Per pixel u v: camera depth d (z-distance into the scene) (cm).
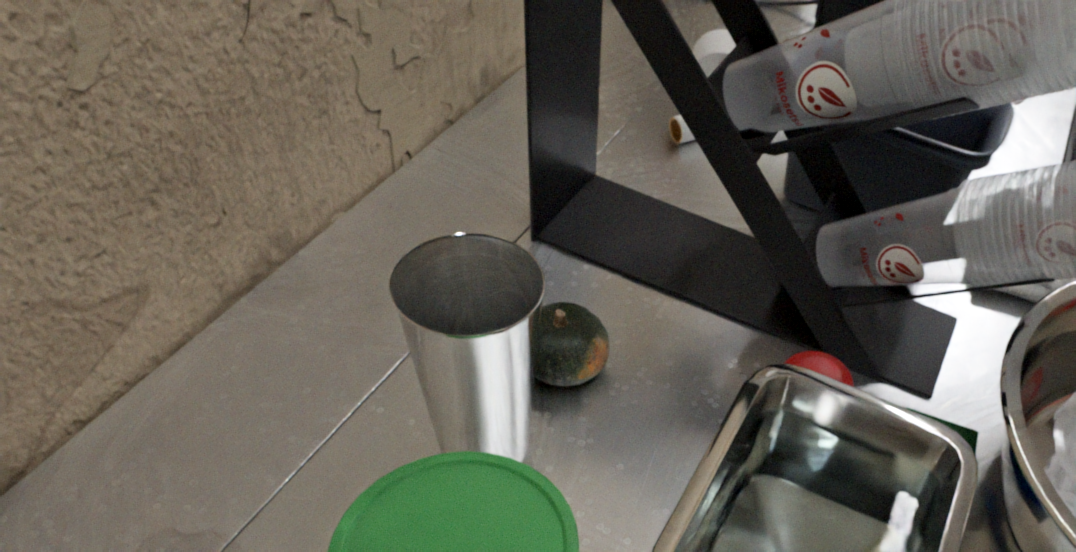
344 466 64.3
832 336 77.7
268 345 69.8
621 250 83.6
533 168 76.7
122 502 59.5
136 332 64.4
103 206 57.9
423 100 86.0
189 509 60.1
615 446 69.8
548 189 81.2
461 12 86.6
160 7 56.3
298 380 68.3
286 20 66.3
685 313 80.5
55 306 57.4
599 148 93.7
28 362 57.1
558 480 66.9
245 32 62.9
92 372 62.1
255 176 69.4
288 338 70.6
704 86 65.1
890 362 80.8
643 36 64.0
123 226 59.9
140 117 57.9
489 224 83.2
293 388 67.7
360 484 63.6
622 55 105.9
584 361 70.0
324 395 67.9
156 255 63.4
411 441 66.7
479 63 92.7
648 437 71.0
